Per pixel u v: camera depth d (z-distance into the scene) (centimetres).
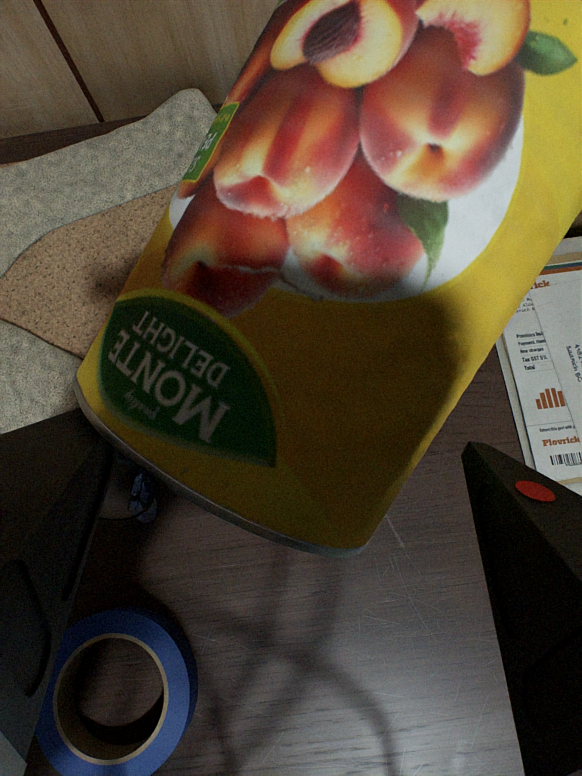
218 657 37.9
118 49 46.8
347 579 38.7
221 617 38.6
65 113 52.7
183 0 43.4
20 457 8.2
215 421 8.1
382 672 36.9
